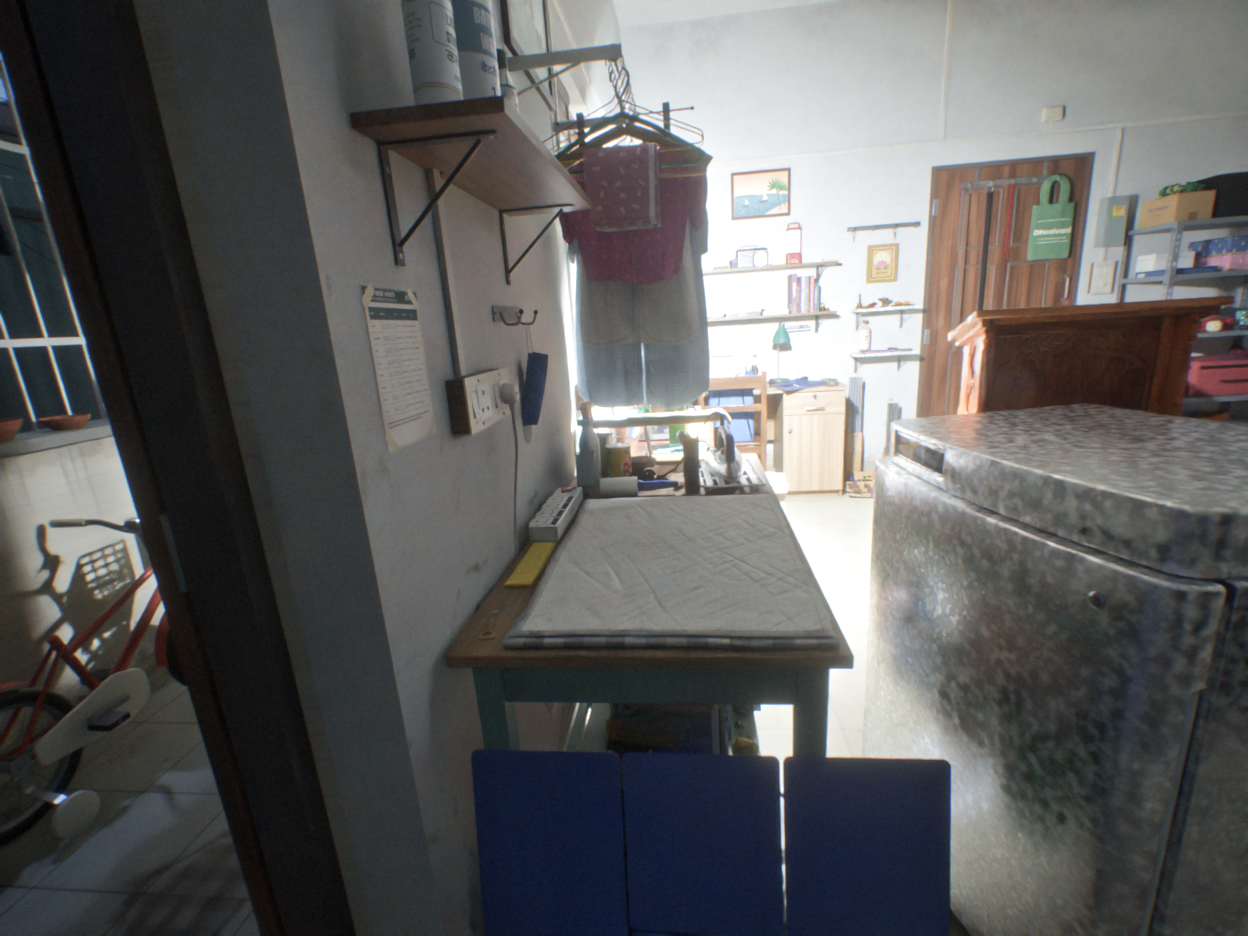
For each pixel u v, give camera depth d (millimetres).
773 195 3992
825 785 874
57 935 1298
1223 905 854
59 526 1902
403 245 800
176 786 1719
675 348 1849
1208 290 3879
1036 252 3892
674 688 879
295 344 656
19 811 1663
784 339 3992
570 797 923
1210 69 3569
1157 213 3588
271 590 738
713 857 906
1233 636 731
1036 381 1836
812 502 3881
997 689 1000
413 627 812
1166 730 767
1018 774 977
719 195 4036
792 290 3949
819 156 3911
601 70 2905
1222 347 3958
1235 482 801
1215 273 3464
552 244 1725
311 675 773
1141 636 762
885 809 867
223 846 1501
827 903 892
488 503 1121
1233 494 756
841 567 2882
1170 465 895
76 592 2007
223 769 797
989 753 1035
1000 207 3875
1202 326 3629
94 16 550
